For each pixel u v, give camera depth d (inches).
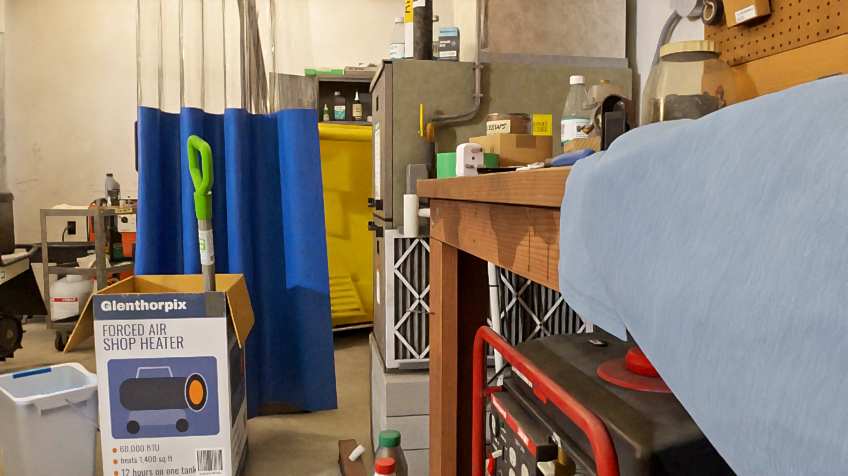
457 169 46.41
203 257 68.36
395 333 70.31
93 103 200.23
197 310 69.74
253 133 94.00
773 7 50.18
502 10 70.84
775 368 10.23
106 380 68.81
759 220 11.03
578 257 20.04
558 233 25.22
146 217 85.98
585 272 19.71
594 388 36.49
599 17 72.70
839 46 43.62
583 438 34.64
